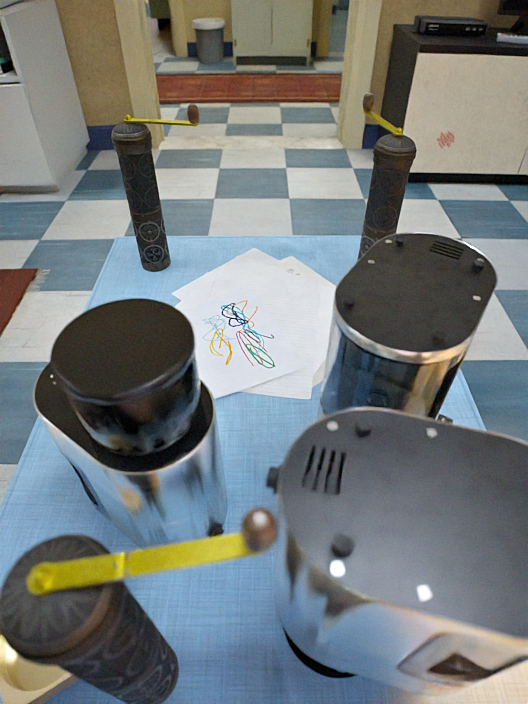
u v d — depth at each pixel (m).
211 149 2.136
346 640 0.266
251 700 0.383
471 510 0.237
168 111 2.557
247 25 3.128
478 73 1.541
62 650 0.203
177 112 2.546
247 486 0.531
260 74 3.141
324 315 0.749
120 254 0.884
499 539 0.225
